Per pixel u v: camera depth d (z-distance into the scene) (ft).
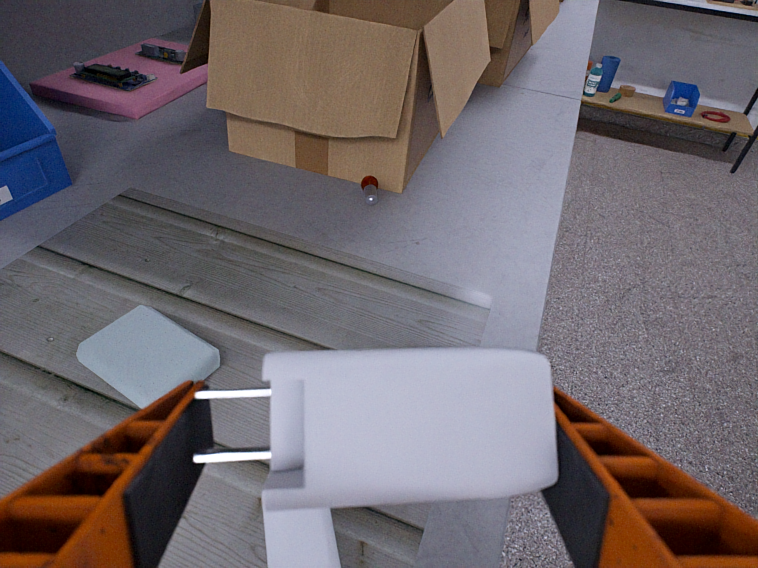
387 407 0.300
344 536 1.052
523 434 0.308
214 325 1.475
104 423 1.206
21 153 1.770
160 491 0.290
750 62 10.025
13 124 1.920
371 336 1.492
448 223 2.004
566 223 8.174
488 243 1.921
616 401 5.482
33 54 2.739
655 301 6.839
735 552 0.239
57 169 1.915
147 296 1.544
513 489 0.305
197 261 1.689
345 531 1.060
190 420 0.338
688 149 10.854
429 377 0.306
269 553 0.853
